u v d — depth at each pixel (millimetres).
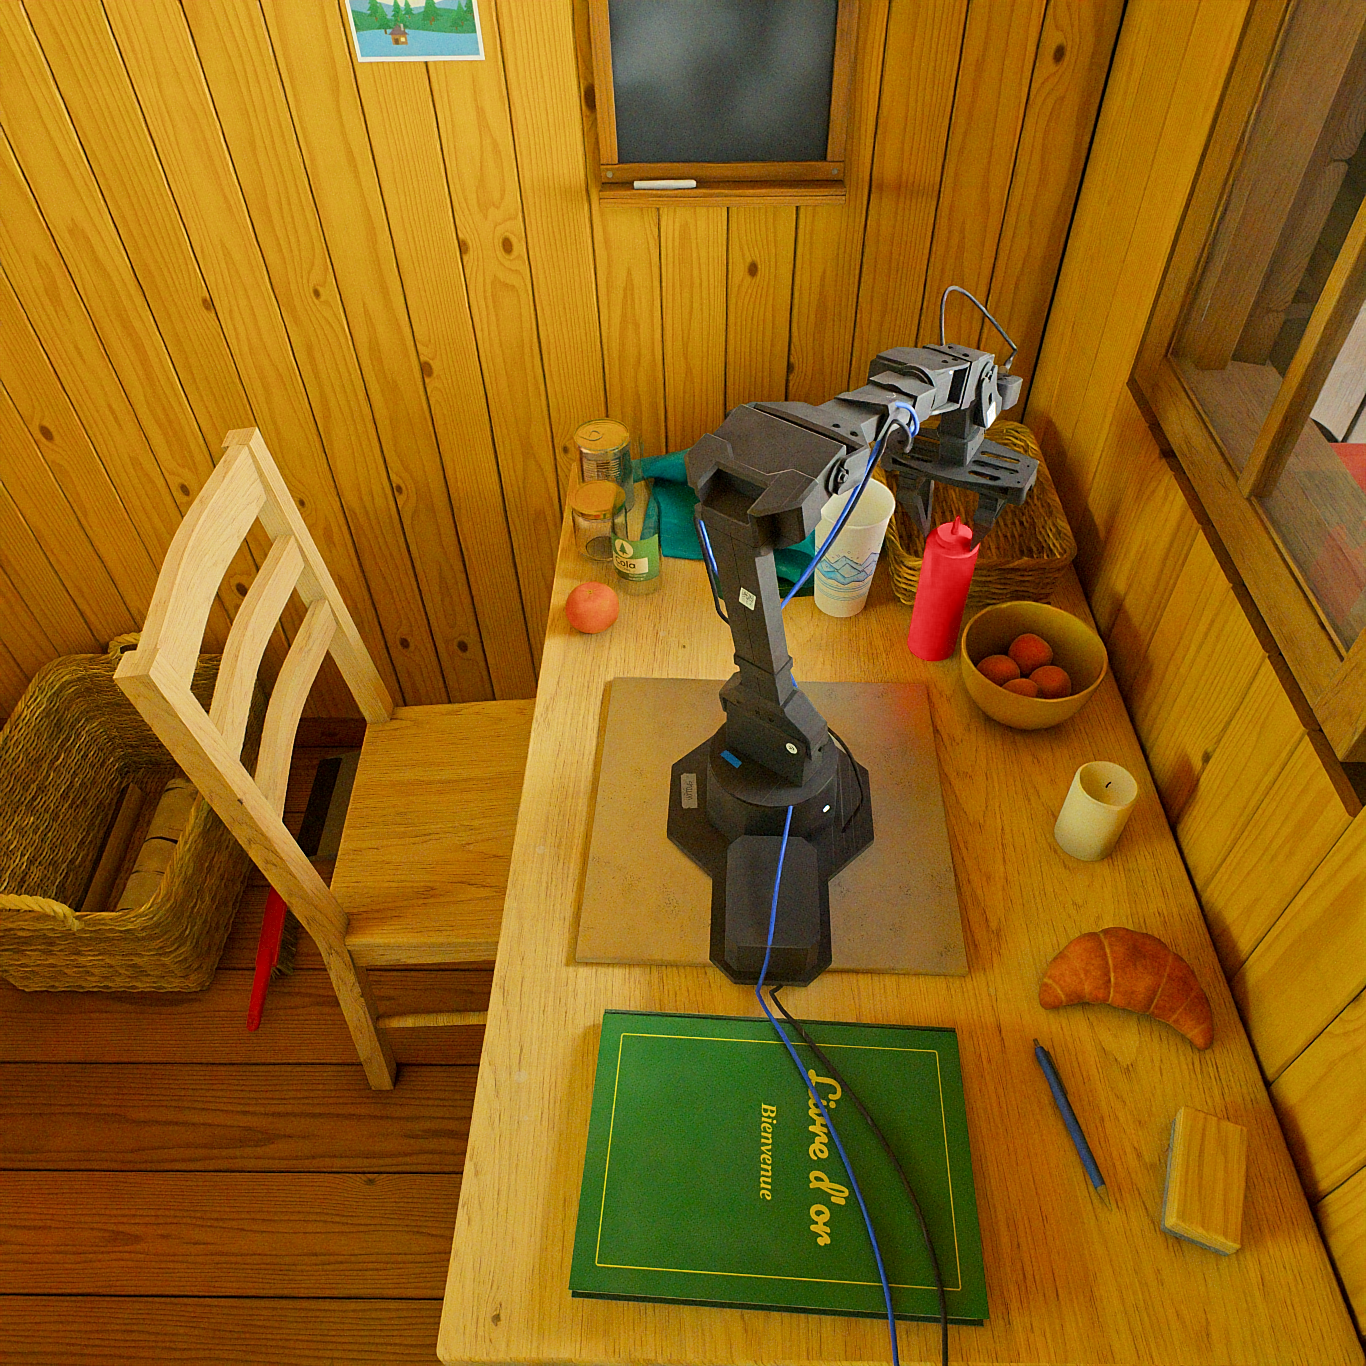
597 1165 809
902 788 1073
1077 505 1321
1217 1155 798
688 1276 755
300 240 1369
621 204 1270
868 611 1269
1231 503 931
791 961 909
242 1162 1572
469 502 1676
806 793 968
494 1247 793
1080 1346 742
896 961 939
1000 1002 921
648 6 1162
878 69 1213
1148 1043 893
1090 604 1276
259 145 1283
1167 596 1062
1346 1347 739
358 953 1349
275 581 1261
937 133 1263
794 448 716
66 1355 1404
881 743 1114
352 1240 1495
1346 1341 741
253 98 1245
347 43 1205
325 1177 1555
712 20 1171
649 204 1269
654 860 1018
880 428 799
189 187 1321
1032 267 1382
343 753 2118
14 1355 1405
